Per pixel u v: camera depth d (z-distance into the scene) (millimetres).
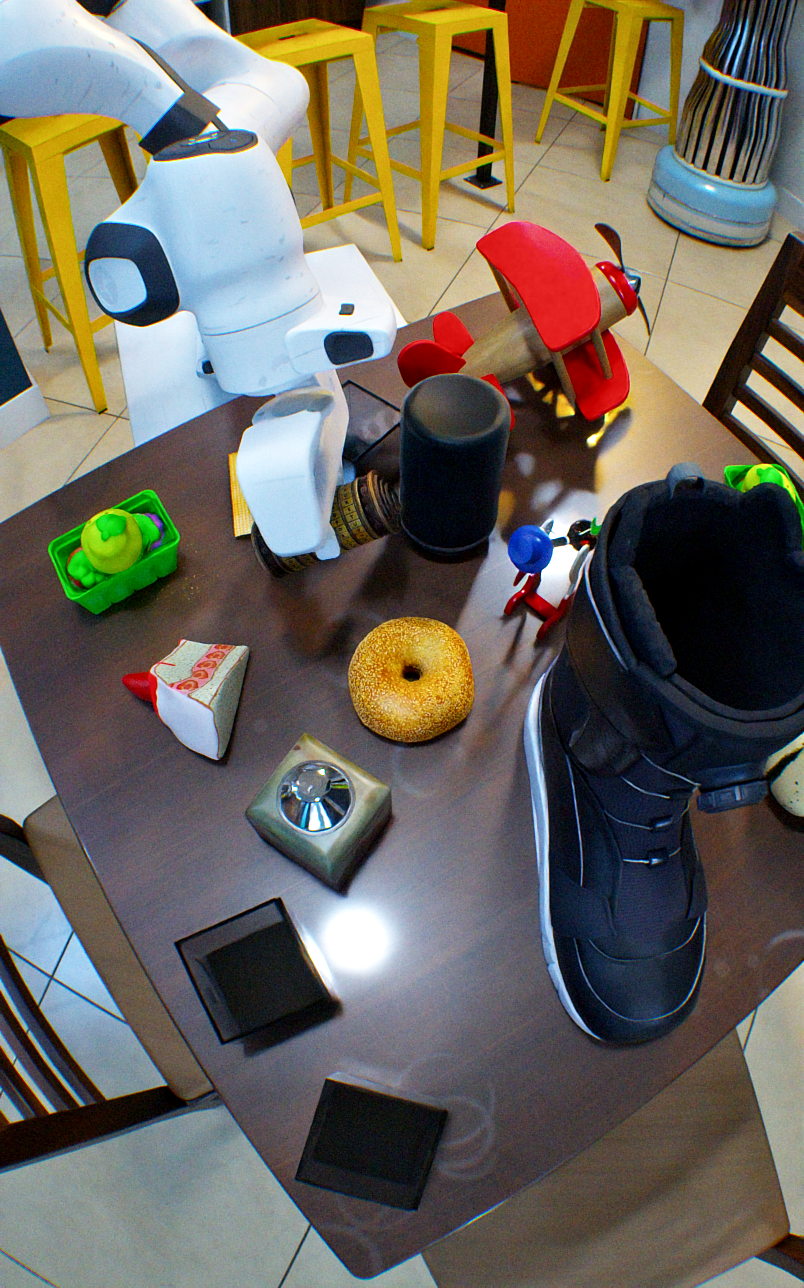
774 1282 875
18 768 1356
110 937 791
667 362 1952
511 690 638
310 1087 480
